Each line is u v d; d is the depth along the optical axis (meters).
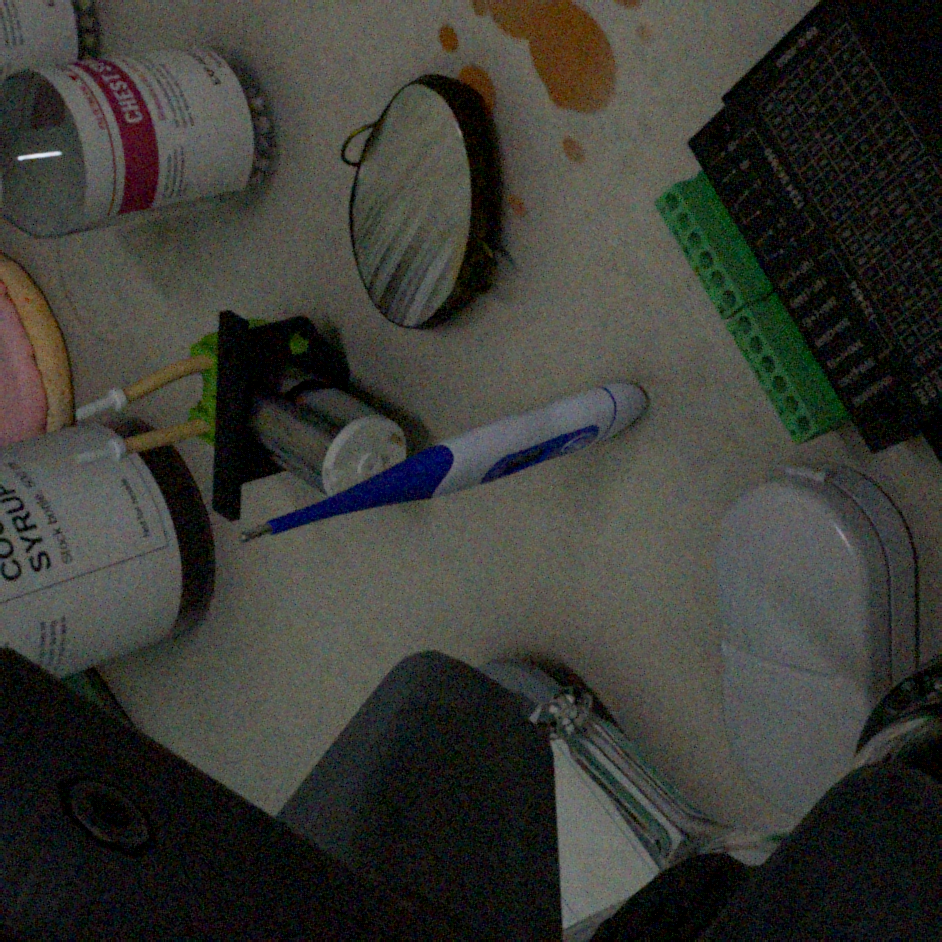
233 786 0.700
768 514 0.442
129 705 0.742
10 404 0.707
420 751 0.123
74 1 0.626
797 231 0.401
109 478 0.644
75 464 0.643
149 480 0.651
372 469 0.538
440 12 0.513
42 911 0.072
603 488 0.515
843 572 0.431
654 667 0.519
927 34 0.381
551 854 0.124
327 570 0.619
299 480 0.618
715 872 0.147
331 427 0.532
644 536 0.508
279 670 0.656
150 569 0.645
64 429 0.668
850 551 0.429
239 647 0.671
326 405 0.538
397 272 0.520
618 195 0.483
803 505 0.435
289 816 0.149
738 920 0.079
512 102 0.502
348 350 0.581
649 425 0.496
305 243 0.582
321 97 0.559
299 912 0.083
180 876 0.080
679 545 0.499
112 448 0.550
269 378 0.552
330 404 0.538
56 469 0.638
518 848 0.119
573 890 0.556
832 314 0.400
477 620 0.569
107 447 0.549
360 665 0.620
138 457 0.654
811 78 0.388
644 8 0.460
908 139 0.375
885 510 0.438
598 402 0.475
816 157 0.393
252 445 0.558
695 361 0.478
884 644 0.437
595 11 0.472
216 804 0.086
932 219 0.376
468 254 0.505
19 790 0.077
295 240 0.586
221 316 0.541
